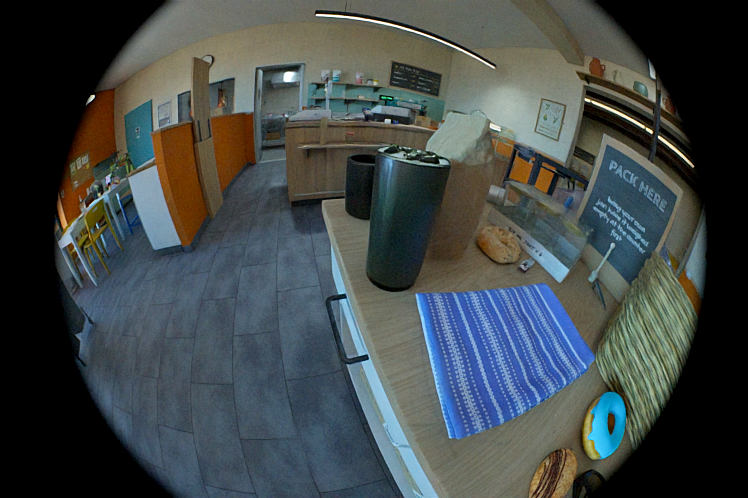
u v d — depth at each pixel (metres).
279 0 1.033
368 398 0.701
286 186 2.576
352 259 0.285
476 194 0.240
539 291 0.245
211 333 0.855
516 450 0.089
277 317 1.064
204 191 1.570
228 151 2.284
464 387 0.144
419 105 3.503
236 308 1.041
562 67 1.268
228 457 0.352
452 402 0.130
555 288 0.274
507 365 0.159
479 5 1.022
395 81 3.401
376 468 0.494
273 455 0.454
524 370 0.151
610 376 0.106
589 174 3.555
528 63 1.772
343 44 2.565
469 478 0.076
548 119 1.957
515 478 0.062
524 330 0.194
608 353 0.126
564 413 0.104
